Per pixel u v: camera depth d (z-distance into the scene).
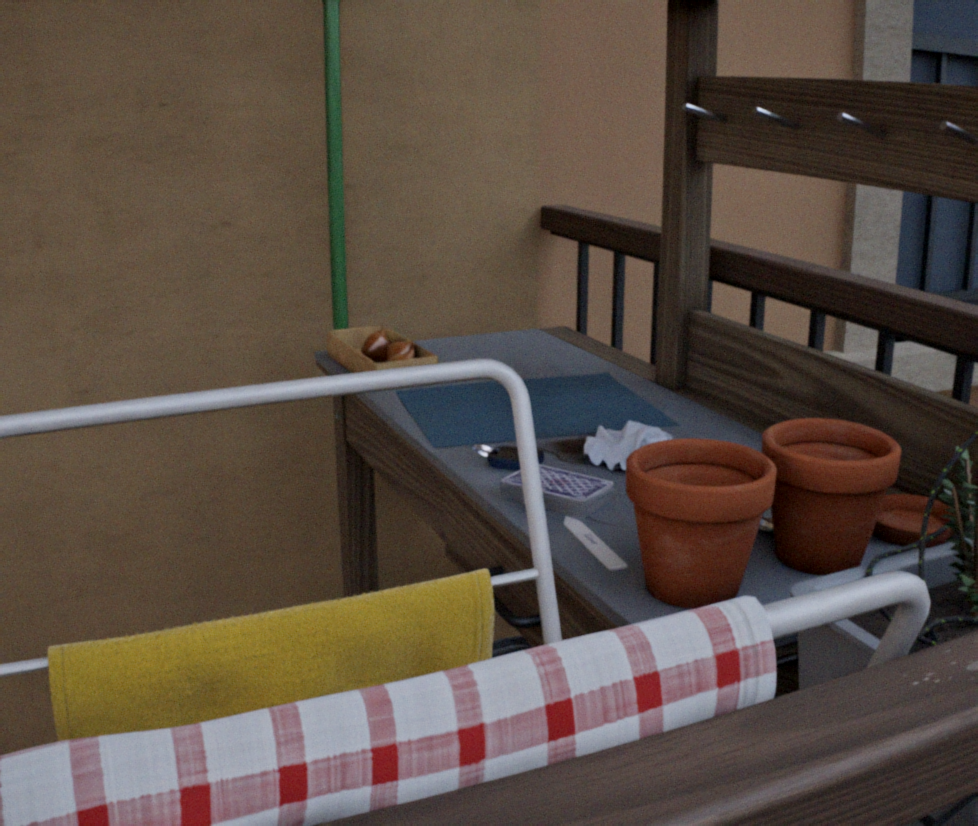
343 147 1.577
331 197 1.537
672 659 0.342
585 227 1.605
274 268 1.589
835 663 0.575
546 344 1.525
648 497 0.732
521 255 1.753
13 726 1.620
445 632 0.674
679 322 1.274
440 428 1.154
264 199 1.552
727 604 0.359
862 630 0.554
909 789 0.322
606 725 0.330
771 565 0.828
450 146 1.646
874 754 0.312
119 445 1.568
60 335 1.484
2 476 1.505
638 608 0.762
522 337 1.566
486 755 0.316
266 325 1.610
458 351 1.485
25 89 1.362
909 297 1.017
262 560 1.722
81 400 1.524
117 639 0.600
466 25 1.597
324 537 1.756
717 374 1.238
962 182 0.856
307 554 1.752
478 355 1.463
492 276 1.743
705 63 1.185
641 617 0.749
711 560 0.738
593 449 1.044
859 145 0.965
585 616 0.834
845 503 0.774
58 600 1.595
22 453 1.509
